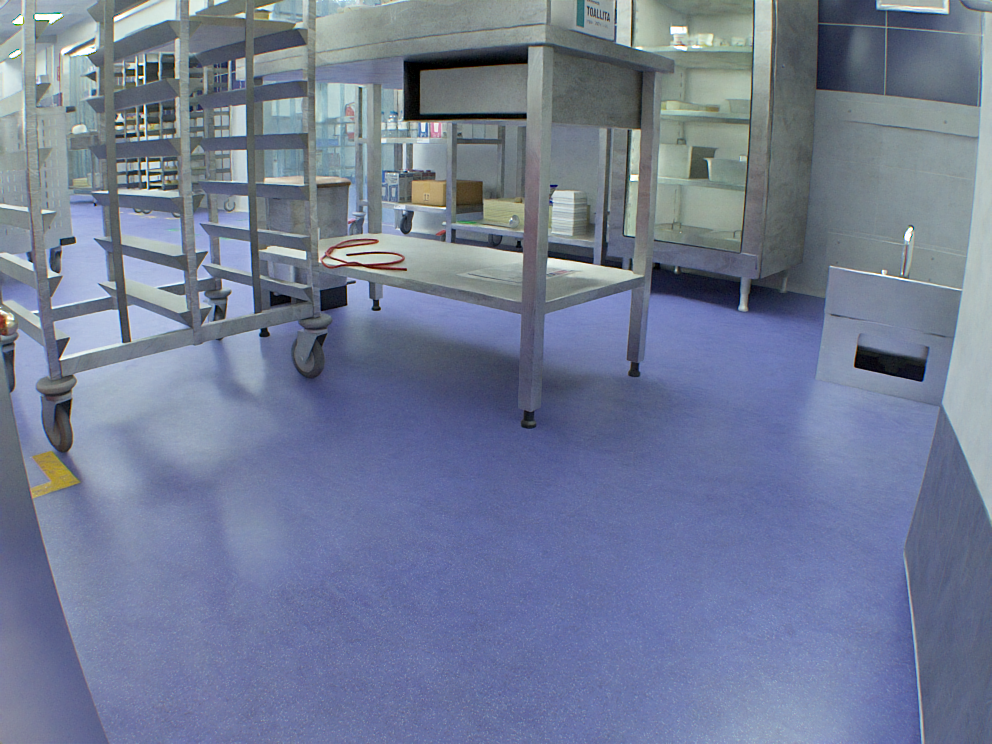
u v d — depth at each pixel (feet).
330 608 3.293
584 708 2.690
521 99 5.123
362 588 3.462
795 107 9.135
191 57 18.790
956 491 2.690
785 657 2.926
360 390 6.191
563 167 13.354
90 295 9.828
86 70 40.939
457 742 2.511
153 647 2.910
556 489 4.519
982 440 2.451
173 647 2.926
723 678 2.825
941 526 2.831
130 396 5.904
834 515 4.145
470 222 12.430
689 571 3.626
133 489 4.314
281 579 3.499
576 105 5.243
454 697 2.750
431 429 5.409
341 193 8.639
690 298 10.086
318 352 6.289
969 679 1.935
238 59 6.818
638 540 3.932
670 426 5.531
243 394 6.030
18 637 1.684
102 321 8.369
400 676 2.862
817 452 5.052
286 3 28.557
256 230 5.571
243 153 20.544
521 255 7.224
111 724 2.428
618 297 9.996
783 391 6.347
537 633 3.157
